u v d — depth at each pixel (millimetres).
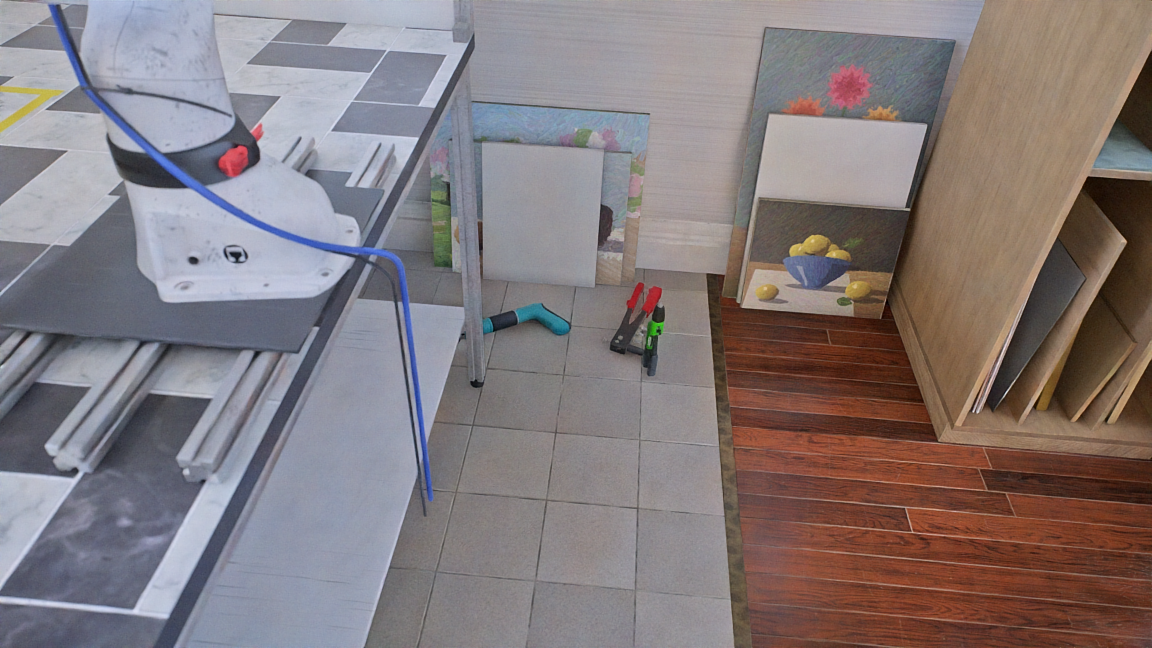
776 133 2049
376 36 1429
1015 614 1566
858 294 2236
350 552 1351
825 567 1631
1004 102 1717
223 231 757
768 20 1945
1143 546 1702
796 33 1941
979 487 1809
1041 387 1766
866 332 2224
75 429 656
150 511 629
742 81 2047
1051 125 1521
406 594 1547
